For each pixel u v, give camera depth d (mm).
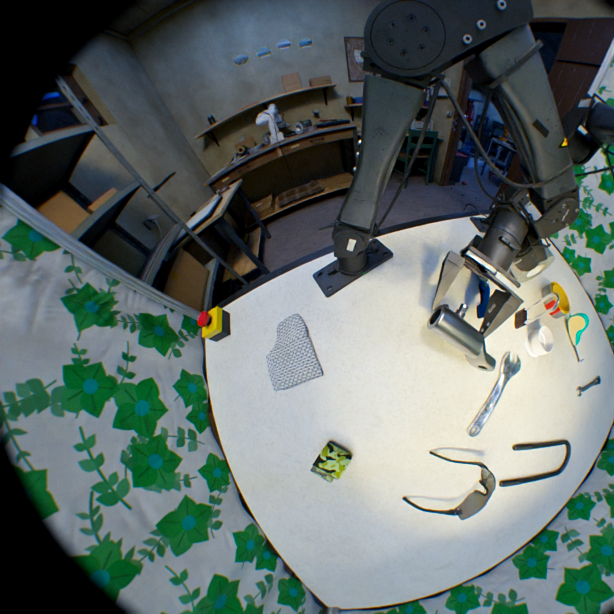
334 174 1781
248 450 208
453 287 337
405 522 137
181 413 162
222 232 1242
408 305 327
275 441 224
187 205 680
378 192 164
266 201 1446
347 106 864
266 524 117
